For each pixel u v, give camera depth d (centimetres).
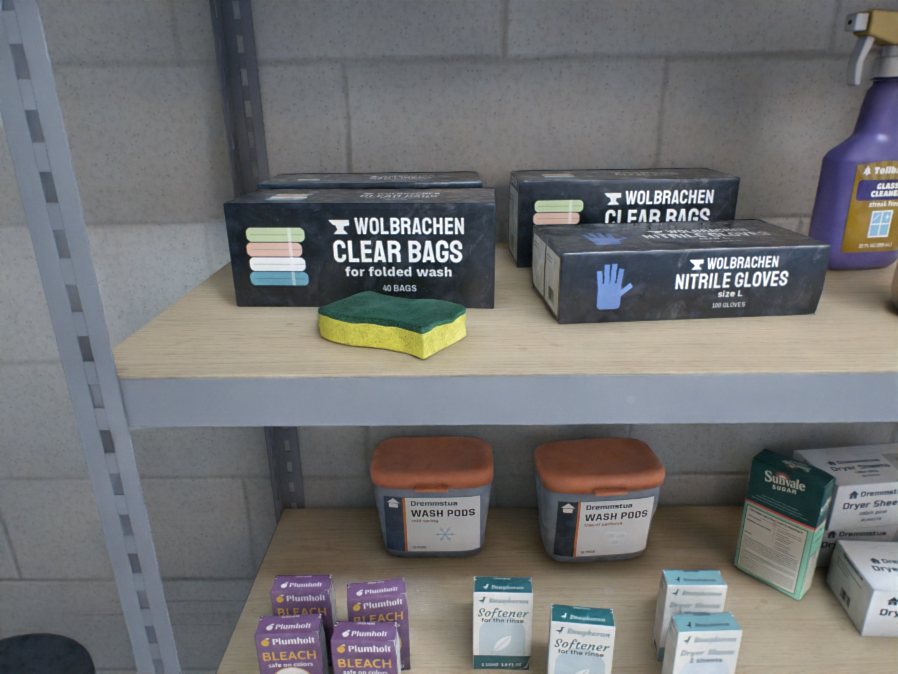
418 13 79.3
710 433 99.8
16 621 113.8
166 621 55.3
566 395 47.8
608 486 84.8
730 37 80.1
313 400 48.0
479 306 61.3
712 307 57.6
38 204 42.7
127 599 54.5
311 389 47.7
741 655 76.1
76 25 80.0
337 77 82.0
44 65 39.7
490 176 86.2
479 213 58.2
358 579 88.7
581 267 55.3
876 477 85.8
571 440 93.9
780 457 83.9
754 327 55.8
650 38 80.2
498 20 79.5
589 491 84.9
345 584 87.9
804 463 82.6
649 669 74.4
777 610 82.6
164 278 91.5
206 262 90.6
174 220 88.5
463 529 89.5
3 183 86.9
